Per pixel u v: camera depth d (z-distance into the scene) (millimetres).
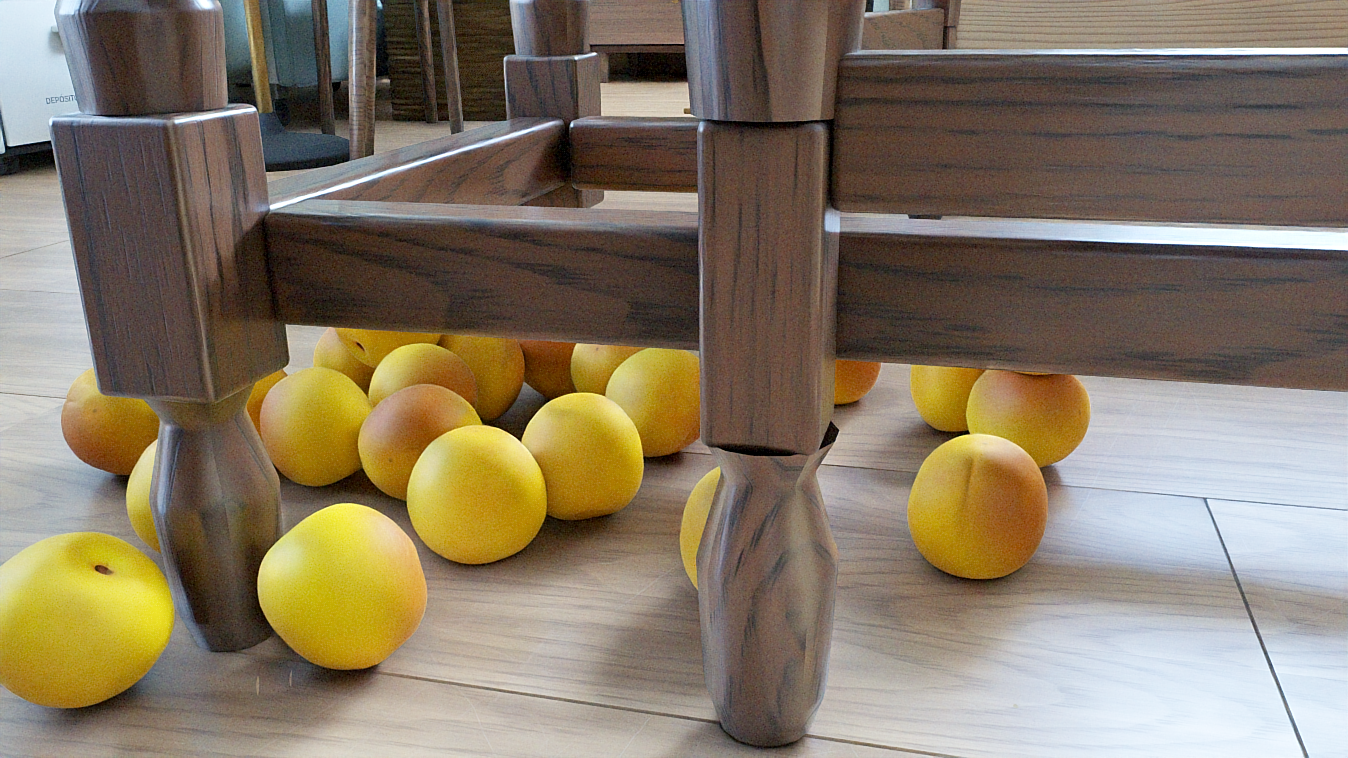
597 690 337
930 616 374
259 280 337
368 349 512
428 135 1729
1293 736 311
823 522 294
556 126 574
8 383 620
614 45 2689
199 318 314
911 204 255
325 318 339
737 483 288
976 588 391
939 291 289
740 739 310
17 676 311
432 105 1884
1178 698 328
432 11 1877
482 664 351
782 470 280
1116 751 306
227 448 341
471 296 324
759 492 286
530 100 589
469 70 1896
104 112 302
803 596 290
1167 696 329
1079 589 389
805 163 254
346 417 465
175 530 341
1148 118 237
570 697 334
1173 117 236
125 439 470
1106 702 327
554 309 319
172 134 298
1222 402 562
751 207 261
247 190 329
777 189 258
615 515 450
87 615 309
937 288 289
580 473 420
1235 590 387
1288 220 237
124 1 292
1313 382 273
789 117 250
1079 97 239
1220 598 382
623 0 2630
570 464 421
